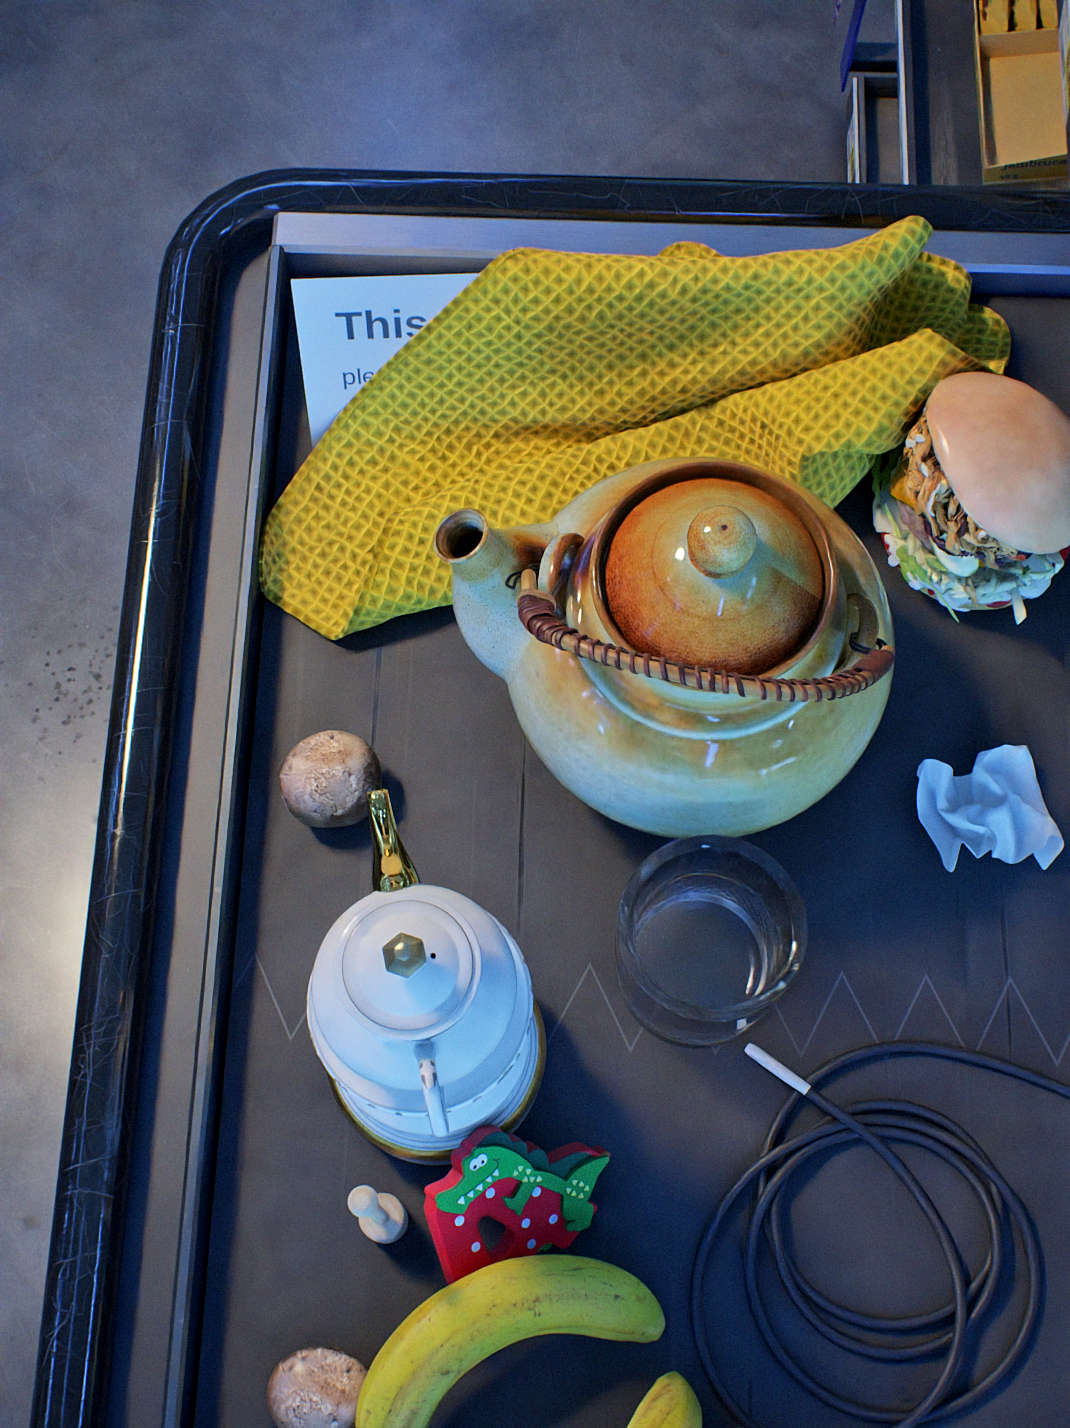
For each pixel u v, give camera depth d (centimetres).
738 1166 83.6
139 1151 84.0
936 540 87.3
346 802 86.6
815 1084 84.5
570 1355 81.0
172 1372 78.5
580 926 87.2
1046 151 162.2
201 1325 82.4
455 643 91.8
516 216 97.7
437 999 64.2
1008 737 90.2
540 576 80.2
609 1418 80.2
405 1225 82.1
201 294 95.8
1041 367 96.7
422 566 90.5
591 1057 85.2
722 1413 80.2
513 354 90.9
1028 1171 83.5
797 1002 86.0
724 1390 80.1
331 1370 77.7
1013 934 87.0
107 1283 80.3
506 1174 78.7
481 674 91.3
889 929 87.1
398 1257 82.4
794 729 79.1
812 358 90.5
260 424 93.0
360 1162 83.7
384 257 97.4
